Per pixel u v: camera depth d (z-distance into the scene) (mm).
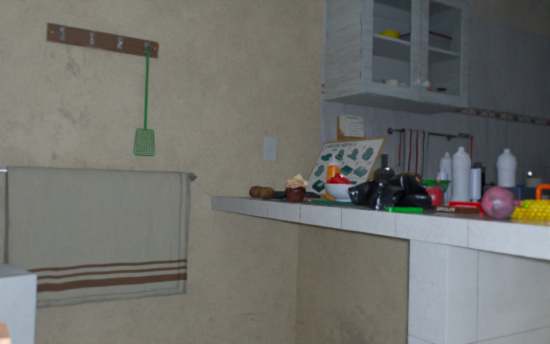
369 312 1986
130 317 2033
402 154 2761
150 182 1981
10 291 1057
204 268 2203
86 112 1954
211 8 2234
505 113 3326
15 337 1065
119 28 2023
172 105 2135
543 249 897
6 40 1814
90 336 1952
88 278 1845
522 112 3424
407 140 2745
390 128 2779
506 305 1238
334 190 1863
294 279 2447
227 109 2269
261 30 2366
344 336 2116
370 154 2114
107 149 1994
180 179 2048
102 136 1984
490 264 1208
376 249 1965
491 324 1207
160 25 2112
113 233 1894
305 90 2493
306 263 2385
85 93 1953
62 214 1806
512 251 949
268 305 2369
